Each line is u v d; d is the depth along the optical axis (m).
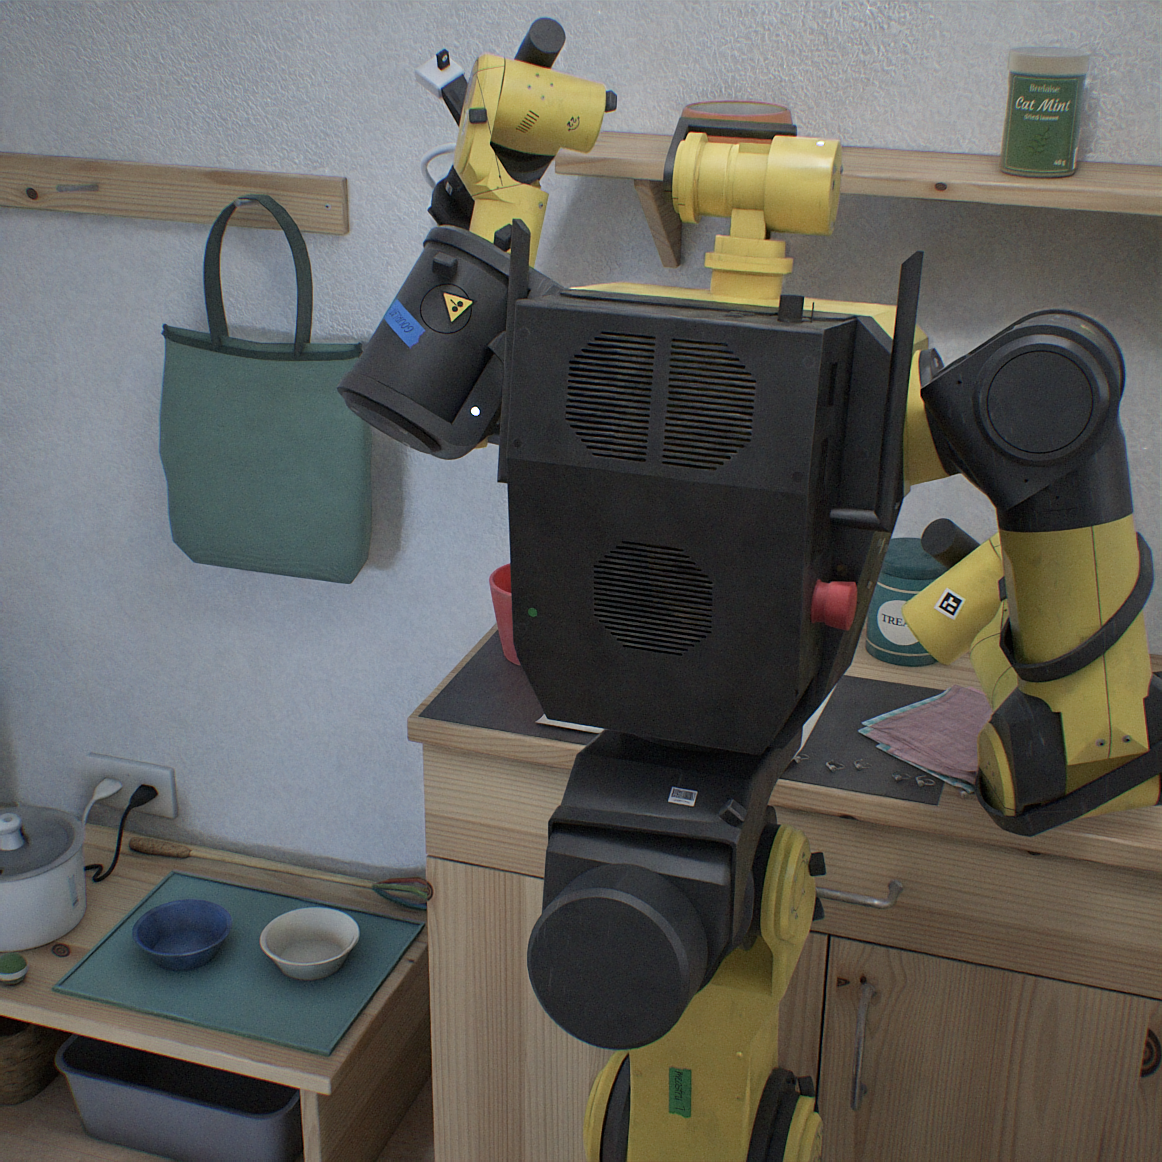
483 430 1.274
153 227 2.281
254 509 2.272
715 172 1.228
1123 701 1.182
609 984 1.152
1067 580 1.168
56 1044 2.544
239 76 2.162
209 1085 2.545
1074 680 1.181
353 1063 2.282
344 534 2.239
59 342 2.397
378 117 2.123
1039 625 1.186
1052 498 1.162
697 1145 1.479
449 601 2.347
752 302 1.204
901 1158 1.913
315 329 2.259
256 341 2.295
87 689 2.612
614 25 1.988
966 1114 1.864
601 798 1.219
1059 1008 1.779
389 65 2.093
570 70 2.024
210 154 2.215
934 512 2.079
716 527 1.096
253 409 2.234
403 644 2.397
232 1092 2.531
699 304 1.149
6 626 2.618
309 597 2.419
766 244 1.234
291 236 2.145
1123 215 1.886
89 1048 2.472
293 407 2.217
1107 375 1.094
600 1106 1.532
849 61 1.919
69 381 2.415
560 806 1.216
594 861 1.194
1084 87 1.763
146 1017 2.246
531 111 1.581
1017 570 1.191
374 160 2.145
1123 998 1.751
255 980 2.315
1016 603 1.201
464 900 1.978
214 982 2.310
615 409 1.094
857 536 1.177
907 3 1.877
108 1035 2.235
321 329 2.257
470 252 1.278
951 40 1.876
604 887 1.146
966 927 1.780
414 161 2.129
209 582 2.465
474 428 1.272
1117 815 1.715
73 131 2.267
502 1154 2.103
